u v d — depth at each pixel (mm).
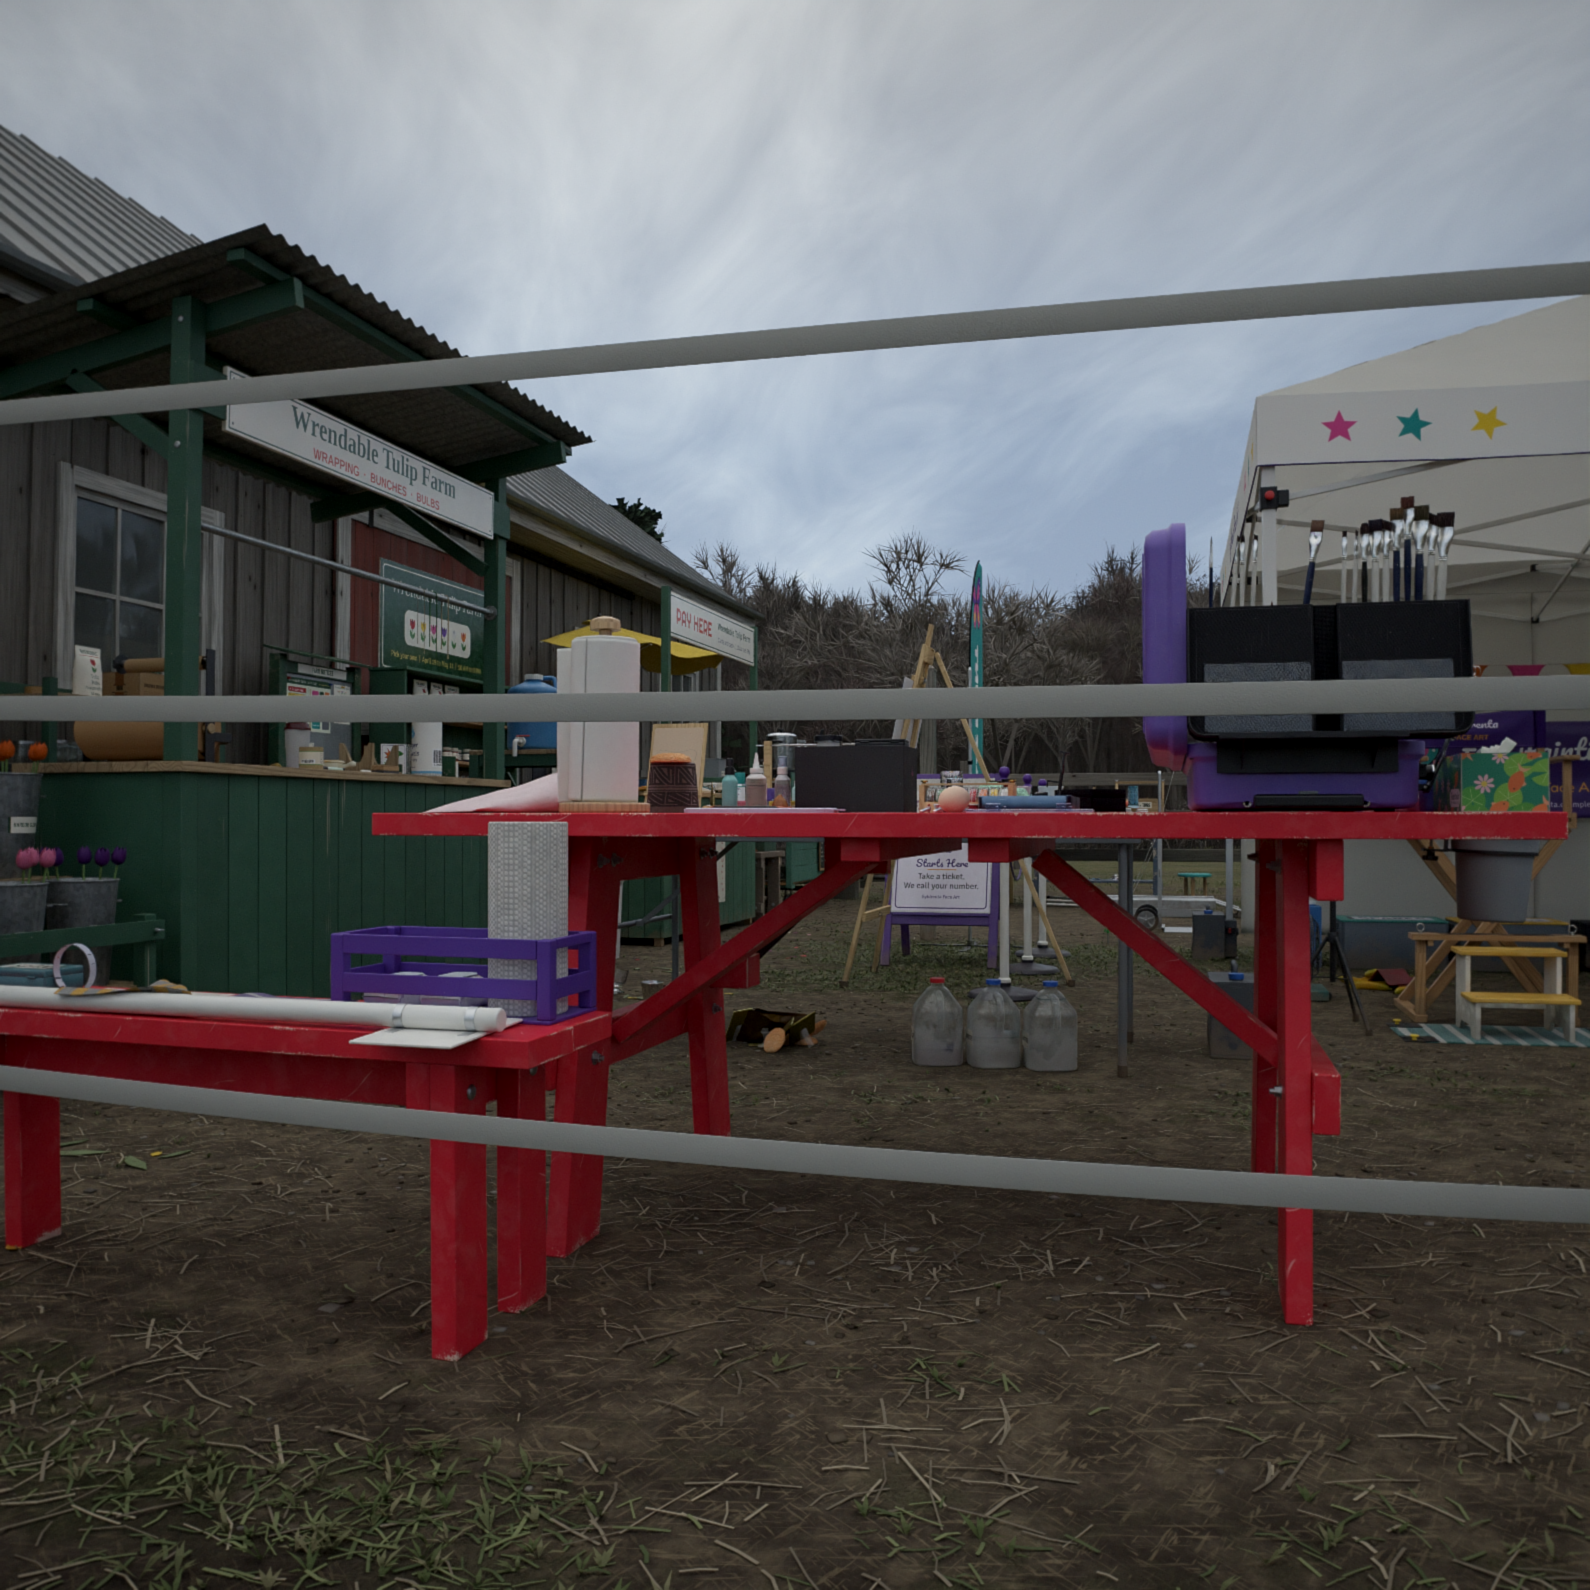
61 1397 1633
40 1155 2248
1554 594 6264
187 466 3897
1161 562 1974
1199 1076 3782
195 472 3930
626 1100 3460
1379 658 1830
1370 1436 1541
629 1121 3228
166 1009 1909
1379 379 4219
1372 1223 2377
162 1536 1314
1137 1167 539
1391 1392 1662
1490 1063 3934
